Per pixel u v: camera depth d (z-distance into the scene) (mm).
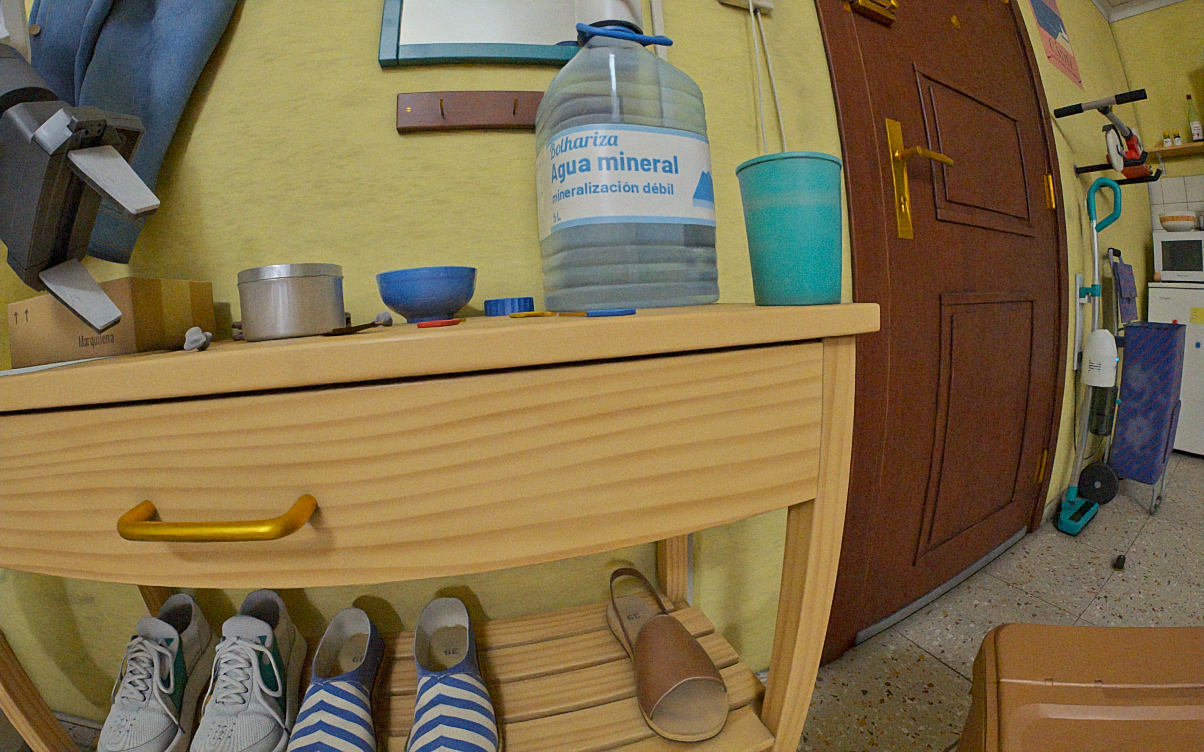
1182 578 545
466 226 504
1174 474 1001
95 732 331
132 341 265
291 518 163
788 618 312
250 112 408
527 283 531
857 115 642
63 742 133
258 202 427
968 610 810
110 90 263
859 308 262
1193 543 628
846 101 633
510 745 330
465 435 207
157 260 391
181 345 231
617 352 219
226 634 335
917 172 713
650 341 223
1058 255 932
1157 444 844
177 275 402
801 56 614
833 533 293
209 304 387
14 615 295
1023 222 855
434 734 294
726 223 599
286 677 352
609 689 408
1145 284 1372
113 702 215
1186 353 1083
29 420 129
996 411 857
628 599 552
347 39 431
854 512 719
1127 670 184
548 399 217
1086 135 1021
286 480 183
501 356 203
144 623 296
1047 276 916
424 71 466
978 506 881
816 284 265
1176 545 665
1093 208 895
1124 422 974
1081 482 1110
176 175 386
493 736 313
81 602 357
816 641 306
